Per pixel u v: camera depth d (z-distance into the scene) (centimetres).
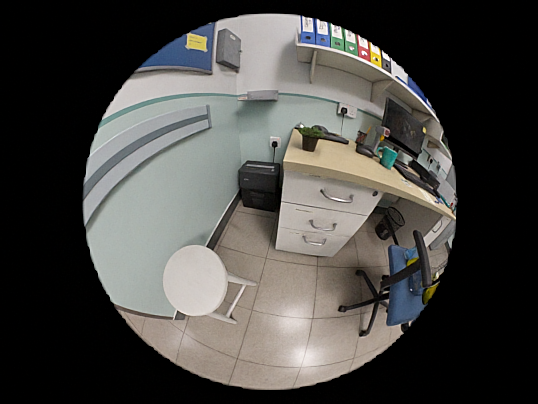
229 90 61.1
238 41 30.4
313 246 70.9
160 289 32.3
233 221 108.3
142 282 23.2
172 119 31.0
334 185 40.4
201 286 31.1
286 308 57.0
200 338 33.8
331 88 55.0
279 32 26.1
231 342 36.7
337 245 65.7
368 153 44.7
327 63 37.8
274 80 60.4
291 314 53.7
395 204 91.8
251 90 68.3
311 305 57.3
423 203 24.1
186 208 54.9
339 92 55.1
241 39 32.3
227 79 53.1
